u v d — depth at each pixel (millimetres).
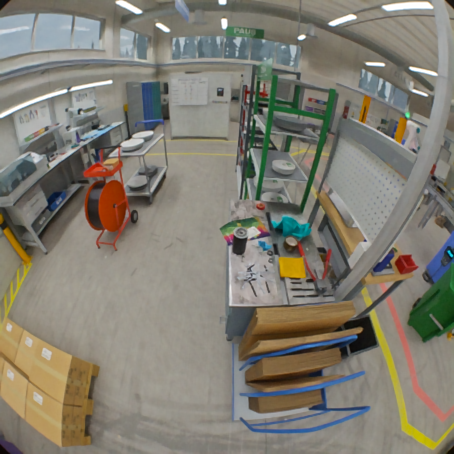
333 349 757
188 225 2420
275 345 663
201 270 1930
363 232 921
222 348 1358
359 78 5656
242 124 3043
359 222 962
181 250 2109
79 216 2434
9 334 752
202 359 1277
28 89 1235
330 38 4617
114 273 1796
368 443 515
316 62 5572
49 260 1770
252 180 2218
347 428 721
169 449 665
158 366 1190
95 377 992
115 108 4065
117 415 797
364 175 902
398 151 602
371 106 6466
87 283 1652
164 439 728
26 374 585
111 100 3763
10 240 1359
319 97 5007
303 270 1049
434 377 735
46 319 1230
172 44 5287
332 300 905
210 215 2590
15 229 1658
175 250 2103
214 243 2218
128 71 4061
